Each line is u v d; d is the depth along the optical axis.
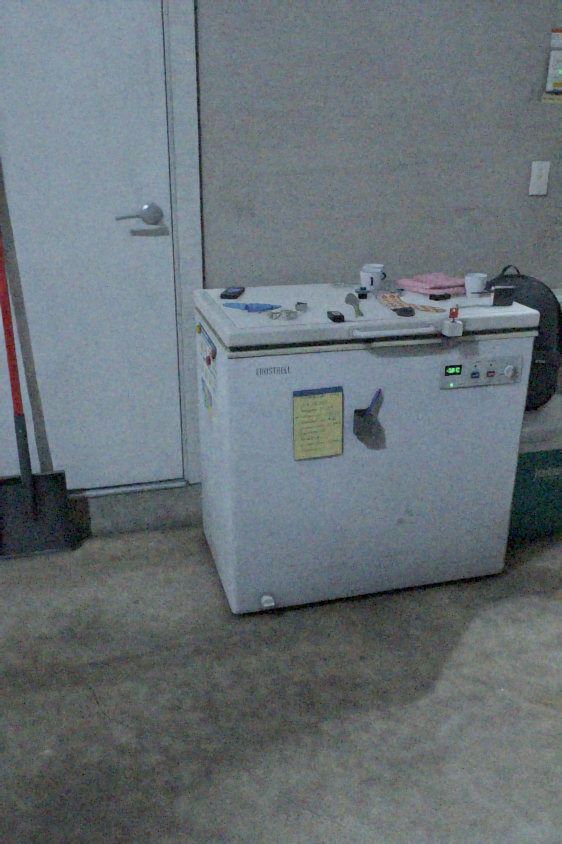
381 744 1.757
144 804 1.598
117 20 2.110
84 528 2.617
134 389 2.507
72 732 1.787
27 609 2.239
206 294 2.268
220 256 2.423
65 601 2.278
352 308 2.098
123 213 2.299
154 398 2.536
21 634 2.129
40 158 2.184
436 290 2.237
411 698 1.899
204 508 2.554
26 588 2.341
